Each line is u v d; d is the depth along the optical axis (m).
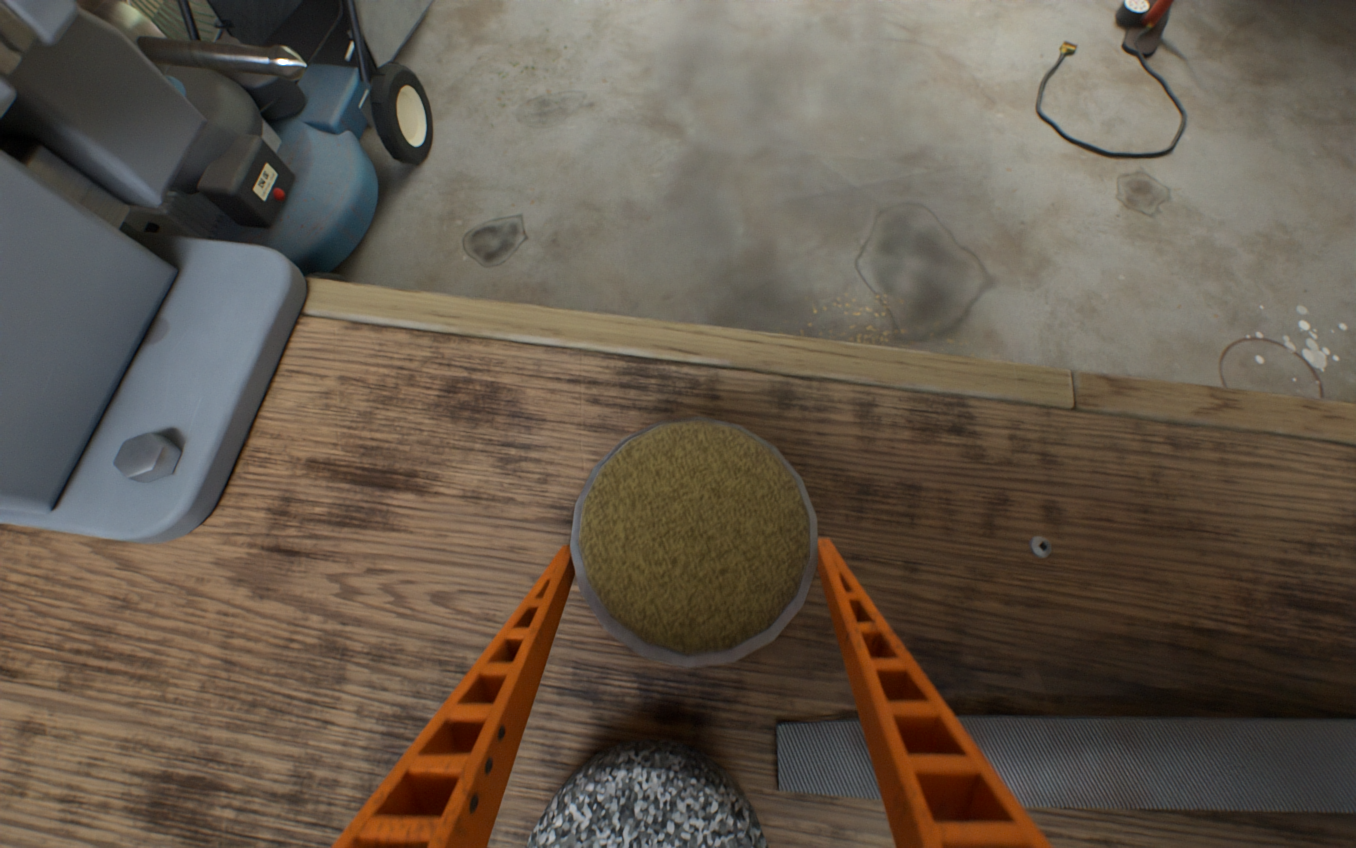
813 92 1.496
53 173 0.192
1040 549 0.197
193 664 0.188
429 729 0.100
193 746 0.180
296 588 0.196
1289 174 1.389
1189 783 0.165
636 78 1.518
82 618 0.193
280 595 0.195
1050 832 0.170
